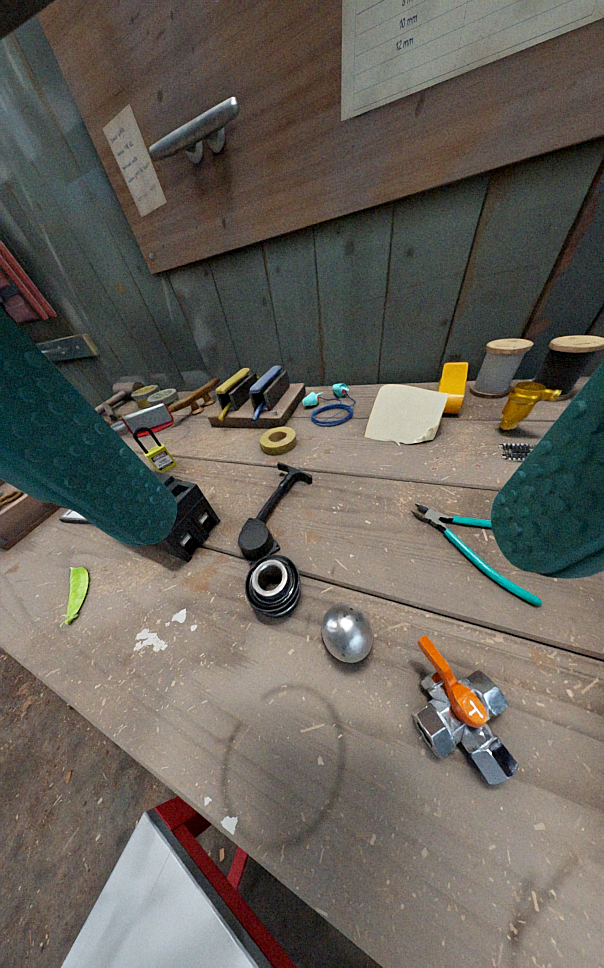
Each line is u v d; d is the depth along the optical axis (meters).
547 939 0.106
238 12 0.315
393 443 0.390
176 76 0.368
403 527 0.272
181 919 0.180
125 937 0.179
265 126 0.373
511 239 0.380
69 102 0.441
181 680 0.202
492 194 0.357
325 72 0.324
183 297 0.625
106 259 0.623
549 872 0.117
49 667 0.229
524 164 0.332
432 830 0.130
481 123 0.312
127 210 0.514
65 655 0.235
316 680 0.186
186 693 0.195
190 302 0.628
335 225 0.436
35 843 0.681
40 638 0.252
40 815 0.719
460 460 0.334
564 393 0.390
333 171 0.381
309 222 0.431
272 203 0.431
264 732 0.170
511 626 0.189
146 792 0.715
